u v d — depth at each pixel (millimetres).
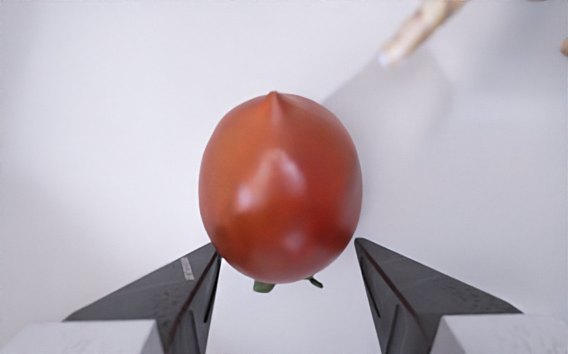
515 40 104
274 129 71
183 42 164
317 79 133
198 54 160
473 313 66
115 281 189
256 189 70
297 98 80
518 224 104
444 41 113
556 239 100
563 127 99
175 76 167
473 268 110
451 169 112
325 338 133
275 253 77
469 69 110
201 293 82
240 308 151
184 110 164
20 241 233
